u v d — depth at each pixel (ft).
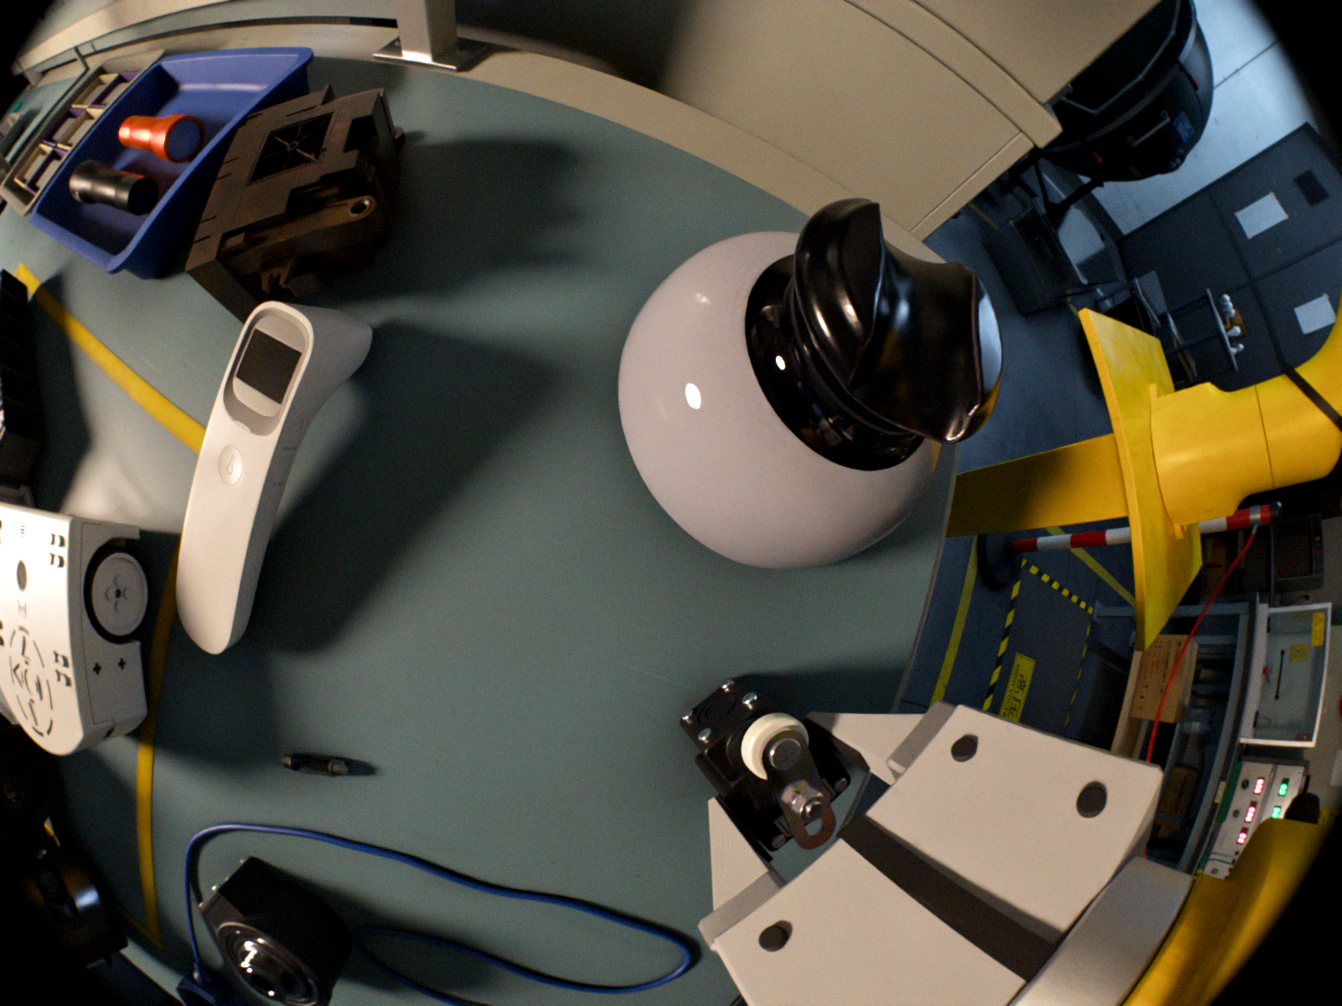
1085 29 0.324
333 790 0.416
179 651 0.385
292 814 0.387
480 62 0.684
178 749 0.347
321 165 0.392
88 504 0.359
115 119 0.347
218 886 0.246
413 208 0.585
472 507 0.536
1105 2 0.240
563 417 0.583
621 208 0.664
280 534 0.466
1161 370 1.146
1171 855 2.826
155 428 0.425
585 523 0.565
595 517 0.569
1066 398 4.889
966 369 0.330
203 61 0.417
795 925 0.194
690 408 0.432
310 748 0.421
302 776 0.407
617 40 0.846
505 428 0.563
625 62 0.910
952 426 0.335
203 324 0.470
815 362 0.371
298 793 0.399
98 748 0.275
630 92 0.743
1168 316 4.816
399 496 0.516
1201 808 1.510
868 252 0.312
